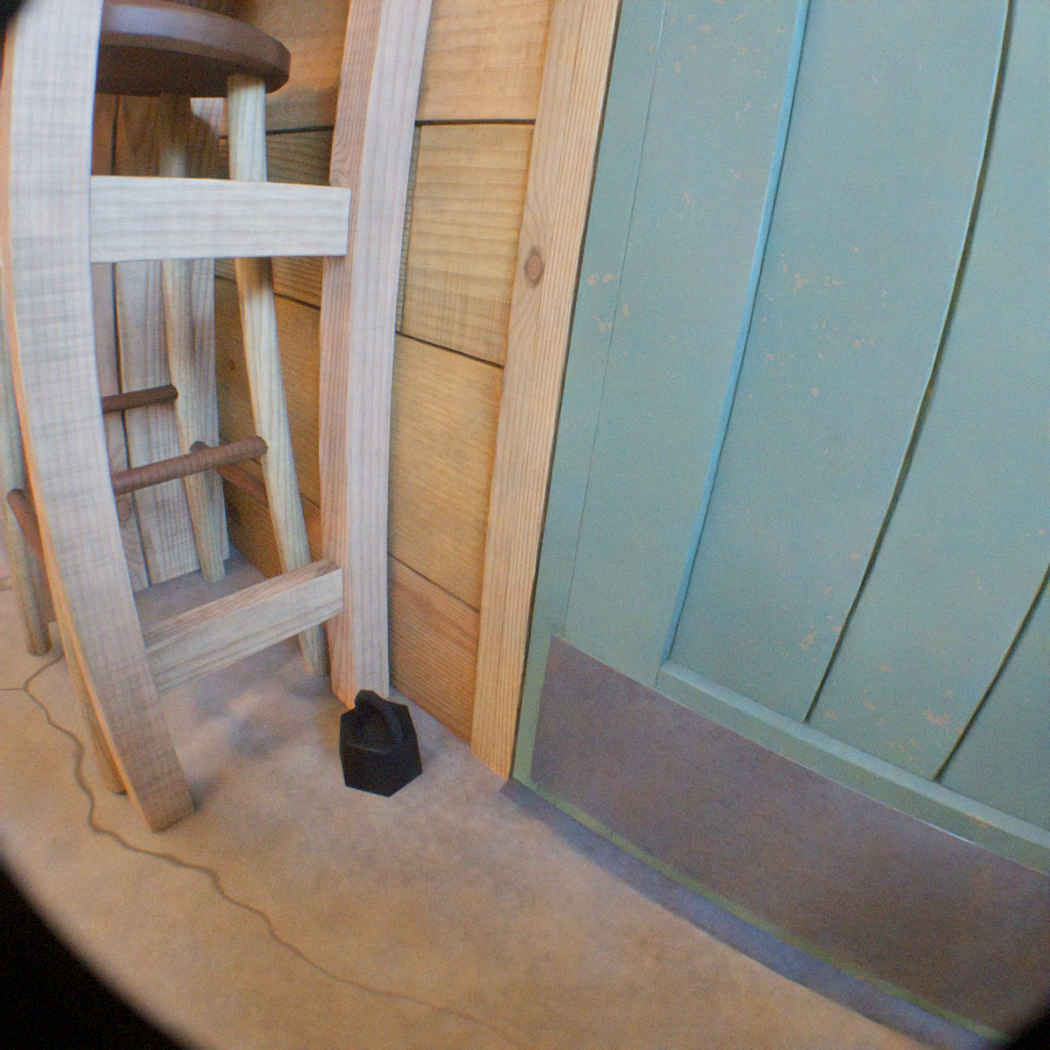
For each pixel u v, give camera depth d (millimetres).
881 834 334
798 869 375
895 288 287
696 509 366
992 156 246
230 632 435
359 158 399
